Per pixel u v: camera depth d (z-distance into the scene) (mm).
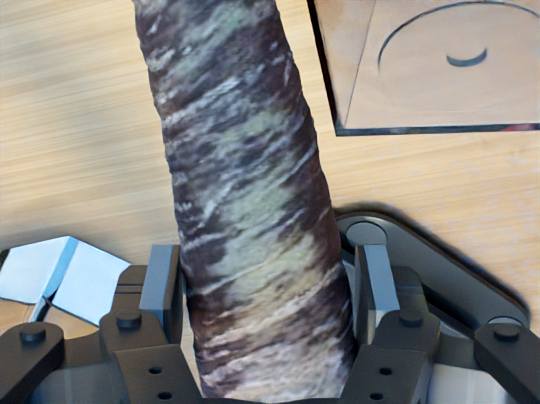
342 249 507
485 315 527
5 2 477
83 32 479
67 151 525
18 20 482
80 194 541
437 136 478
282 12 454
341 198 510
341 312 270
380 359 221
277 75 261
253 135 258
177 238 547
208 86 257
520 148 473
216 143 258
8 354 232
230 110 257
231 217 259
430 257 510
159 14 258
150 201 535
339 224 509
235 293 262
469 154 480
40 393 237
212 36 256
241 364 265
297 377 266
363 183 502
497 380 232
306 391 267
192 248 267
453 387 241
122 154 519
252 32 258
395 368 217
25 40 488
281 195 260
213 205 260
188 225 265
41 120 516
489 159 480
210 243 262
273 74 261
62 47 487
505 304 520
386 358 221
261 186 258
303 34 458
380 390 210
